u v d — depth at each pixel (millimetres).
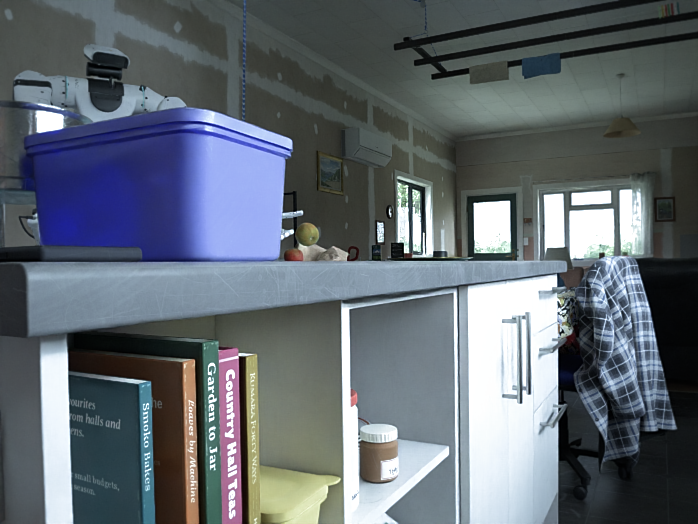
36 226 1401
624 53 5522
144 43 3698
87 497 434
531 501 1514
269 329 669
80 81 1857
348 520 631
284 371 660
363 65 5841
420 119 7920
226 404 478
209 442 454
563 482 2369
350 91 6181
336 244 5868
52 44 3119
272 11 4545
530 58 4356
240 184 3814
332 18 4699
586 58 5667
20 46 2955
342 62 5745
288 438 658
